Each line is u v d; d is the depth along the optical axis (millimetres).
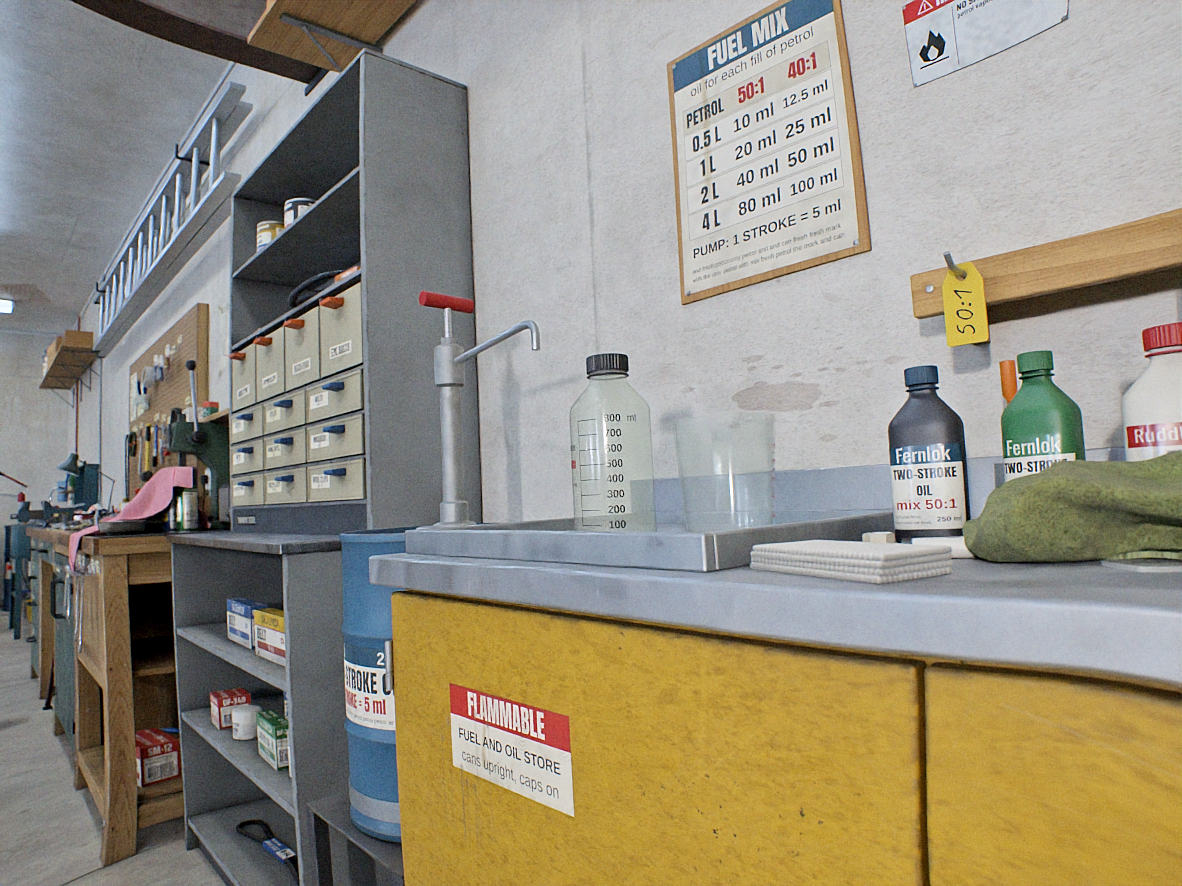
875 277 944
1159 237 627
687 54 1179
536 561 699
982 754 381
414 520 1488
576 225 1391
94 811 2200
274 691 2128
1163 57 722
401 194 1538
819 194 998
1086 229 755
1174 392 510
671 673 552
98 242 5282
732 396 1111
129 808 1904
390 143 1530
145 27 2067
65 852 1975
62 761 2658
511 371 1540
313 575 1337
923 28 889
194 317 3302
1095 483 431
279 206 2274
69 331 5759
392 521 1455
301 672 1305
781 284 1051
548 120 1462
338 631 1359
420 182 1572
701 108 1156
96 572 2031
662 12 1232
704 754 527
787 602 453
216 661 2026
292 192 2183
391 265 1506
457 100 1659
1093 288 750
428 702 820
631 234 1280
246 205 2201
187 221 3012
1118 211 734
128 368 4885
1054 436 594
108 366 5603
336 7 1834
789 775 473
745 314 1096
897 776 418
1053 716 356
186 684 1963
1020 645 350
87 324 6745
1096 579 391
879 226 940
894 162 924
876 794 427
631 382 1273
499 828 715
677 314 1197
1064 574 420
